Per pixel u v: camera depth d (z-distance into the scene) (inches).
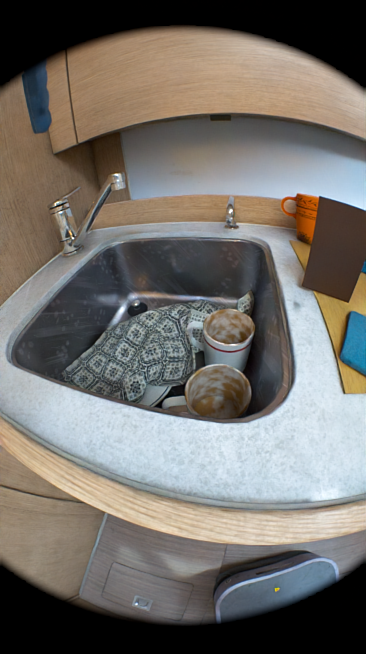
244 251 16.37
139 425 5.72
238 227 16.56
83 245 17.31
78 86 7.79
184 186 19.68
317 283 9.00
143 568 18.35
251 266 16.64
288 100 7.10
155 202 18.01
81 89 8.07
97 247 16.96
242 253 16.55
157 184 20.03
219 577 14.39
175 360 14.65
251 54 4.87
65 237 15.07
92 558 18.85
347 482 3.44
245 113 8.86
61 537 14.69
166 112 9.79
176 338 15.62
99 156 18.02
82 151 16.18
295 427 5.08
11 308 11.48
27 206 12.41
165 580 16.49
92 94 8.57
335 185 14.70
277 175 16.32
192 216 18.32
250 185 17.94
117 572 17.23
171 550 21.26
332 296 8.85
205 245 16.99
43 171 12.62
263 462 4.54
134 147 17.14
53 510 14.78
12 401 6.34
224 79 7.09
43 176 12.85
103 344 16.75
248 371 13.93
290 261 11.90
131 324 16.96
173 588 15.11
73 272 14.53
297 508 3.33
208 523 3.07
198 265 18.39
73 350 14.65
